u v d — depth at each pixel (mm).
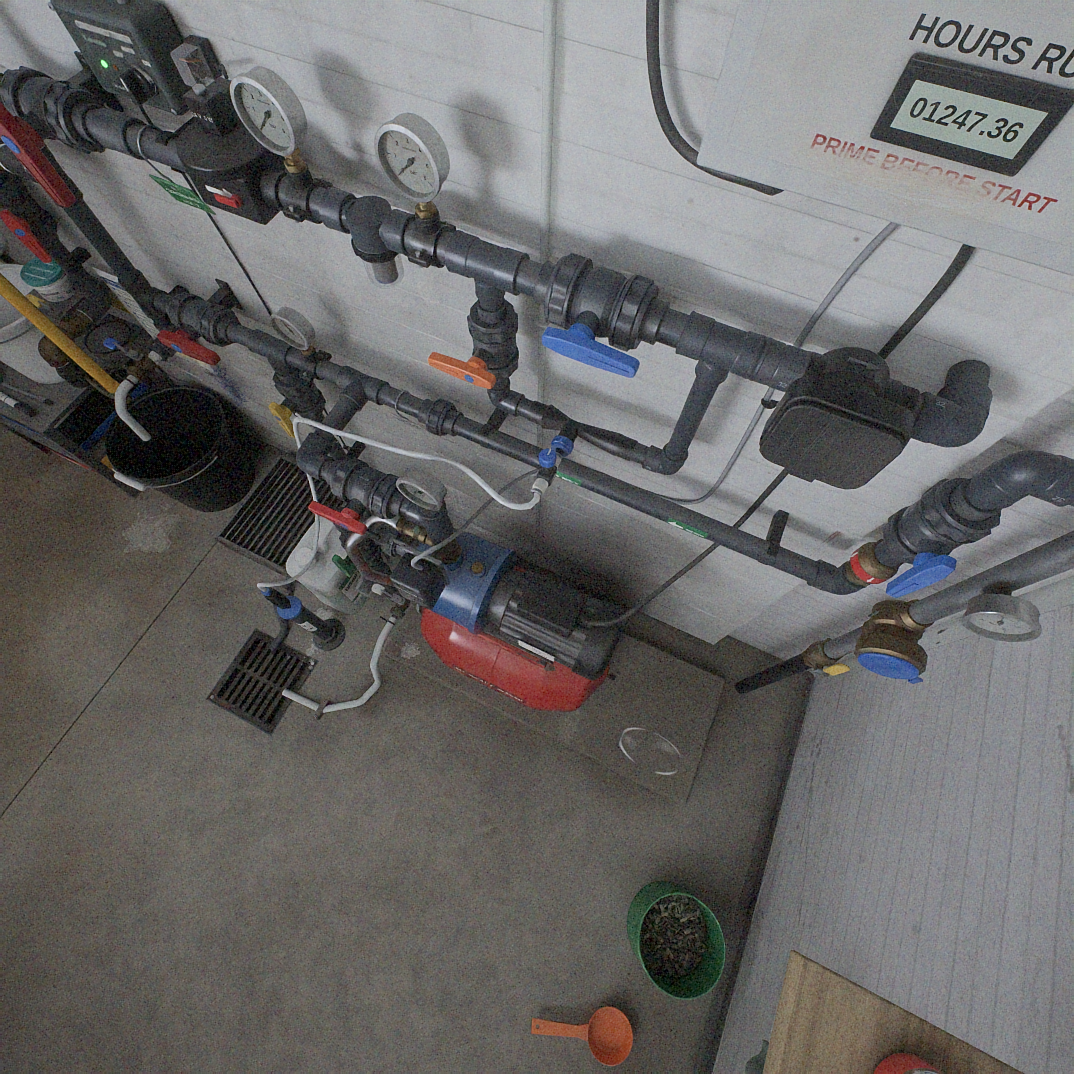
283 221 748
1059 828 590
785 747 1315
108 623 1422
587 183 511
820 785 1108
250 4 508
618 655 1353
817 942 905
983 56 240
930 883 728
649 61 390
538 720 1288
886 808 880
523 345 745
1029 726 683
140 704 1340
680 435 629
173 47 564
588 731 1279
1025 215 280
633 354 670
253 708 1340
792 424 455
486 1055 1076
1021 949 574
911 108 261
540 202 549
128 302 1156
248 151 558
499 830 1237
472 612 932
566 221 555
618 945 1151
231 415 1566
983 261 422
